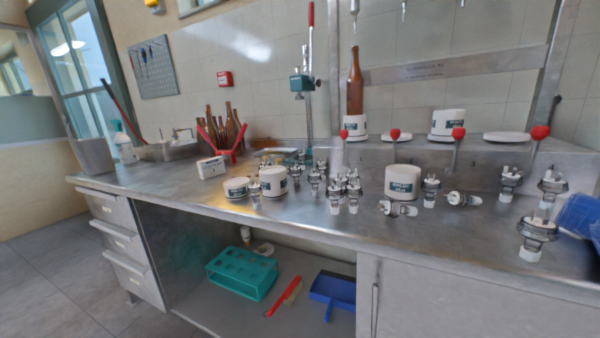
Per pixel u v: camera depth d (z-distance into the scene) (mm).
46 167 2462
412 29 857
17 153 2267
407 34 869
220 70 1347
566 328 320
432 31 831
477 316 374
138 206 918
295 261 1351
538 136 438
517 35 733
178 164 1106
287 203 569
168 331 1160
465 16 777
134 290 1180
